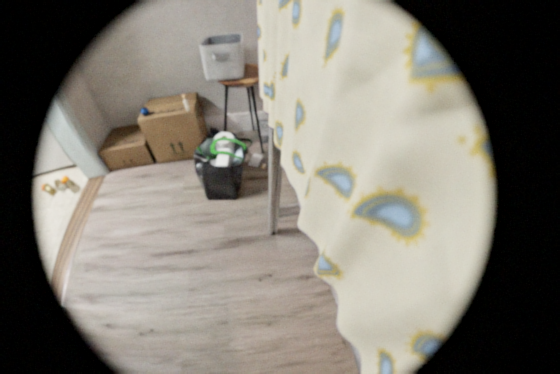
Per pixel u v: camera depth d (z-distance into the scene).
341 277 0.224
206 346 0.834
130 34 1.138
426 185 0.098
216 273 1.046
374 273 0.161
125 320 0.886
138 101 1.507
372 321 0.151
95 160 1.402
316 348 0.826
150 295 0.969
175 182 1.460
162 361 0.786
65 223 1.234
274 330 0.877
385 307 0.133
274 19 0.312
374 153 0.130
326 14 0.156
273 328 0.883
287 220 1.246
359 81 0.128
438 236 0.095
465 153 0.075
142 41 1.194
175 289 0.992
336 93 0.148
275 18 0.310
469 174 0.076
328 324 0.887
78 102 1.228
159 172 1.529
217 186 1.260
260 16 0.422
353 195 0.159
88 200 1.356
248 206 1.317
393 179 0.111
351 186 0.179
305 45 0.203
